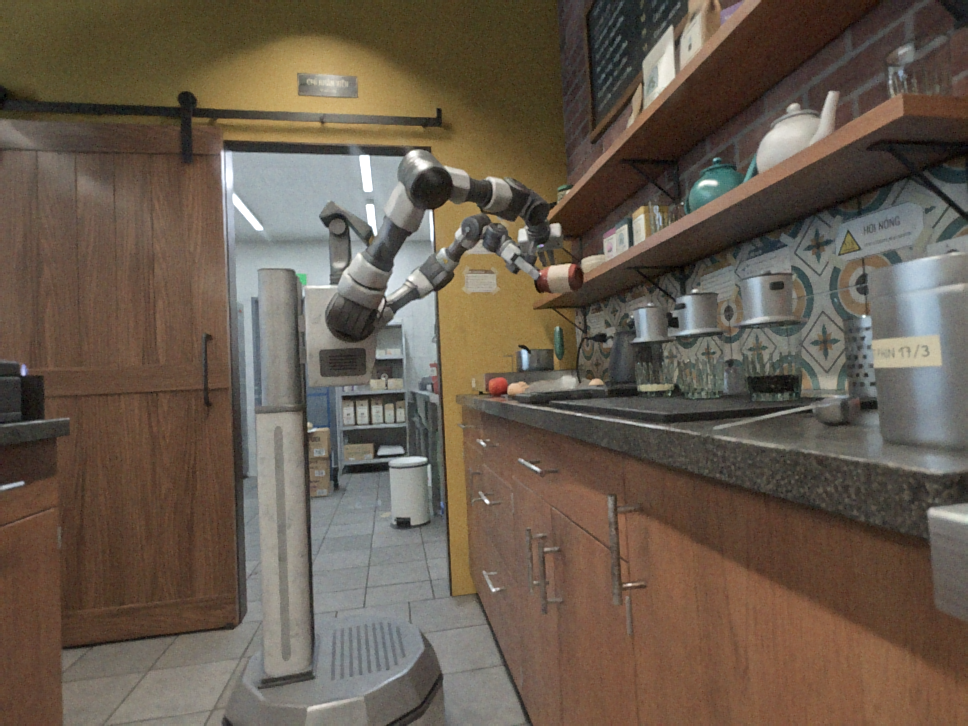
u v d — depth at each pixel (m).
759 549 0.453
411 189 1.057
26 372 1.190
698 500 0.540
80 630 2.030
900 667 0.329
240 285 6.011
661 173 1.680
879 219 0.941
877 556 0.341
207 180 2.191
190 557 2.117
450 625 2.064
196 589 2.115
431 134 2.419
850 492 0.330
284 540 1.281
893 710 0.335
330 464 4.883
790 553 0.417
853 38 0.983
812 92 1.083
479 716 1.496
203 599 2.113
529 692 1.306
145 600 2.081
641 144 1.452
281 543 1.279
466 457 2.251
